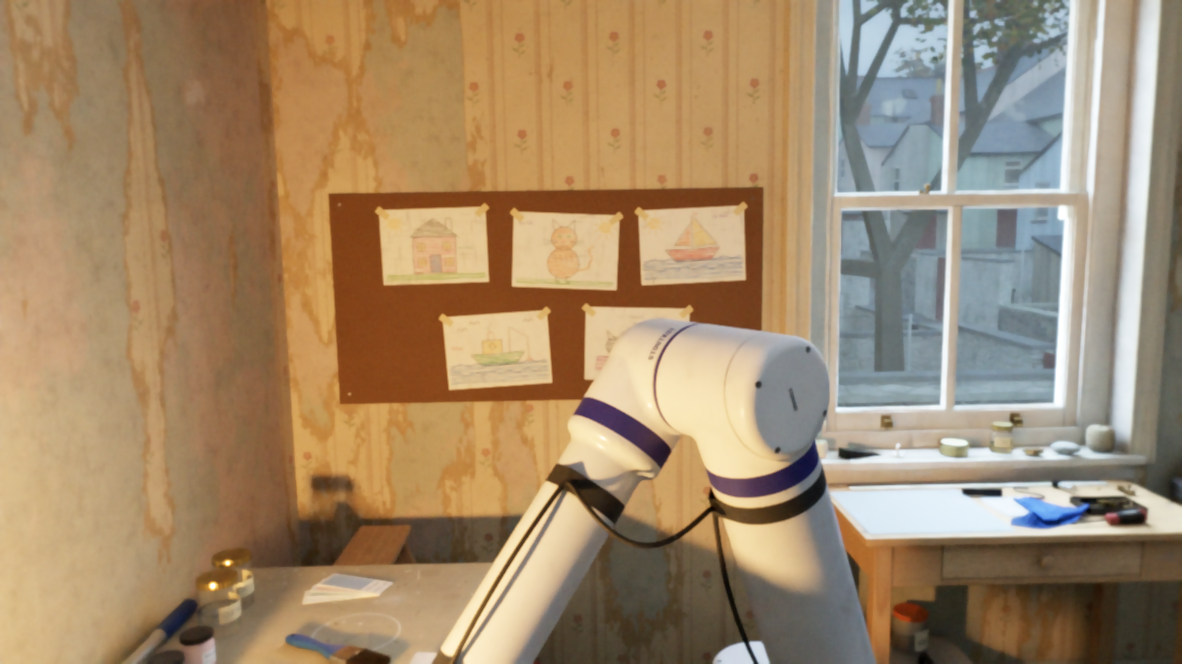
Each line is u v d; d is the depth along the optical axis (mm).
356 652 1506
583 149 2429
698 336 960
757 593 1006
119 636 1558
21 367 1298
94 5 1513
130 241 1621
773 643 1031
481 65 2394
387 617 1681
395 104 2404
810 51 2395
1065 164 2644
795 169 2426
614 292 2478
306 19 2370
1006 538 2109
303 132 2410
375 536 2395
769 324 2504
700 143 2432
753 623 2624
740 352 892
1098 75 2536
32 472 1320
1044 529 2147
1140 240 2492
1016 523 2188
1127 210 2549
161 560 1718
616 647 2626
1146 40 2451
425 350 2490
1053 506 2307
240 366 2136
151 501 1683
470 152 2425
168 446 1756
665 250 2463
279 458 2401
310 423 2519
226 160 2073
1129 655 2659
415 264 2456
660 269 2470
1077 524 2164
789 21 2376
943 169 2651
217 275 2009
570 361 2502
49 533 1359
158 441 1715
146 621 1655
